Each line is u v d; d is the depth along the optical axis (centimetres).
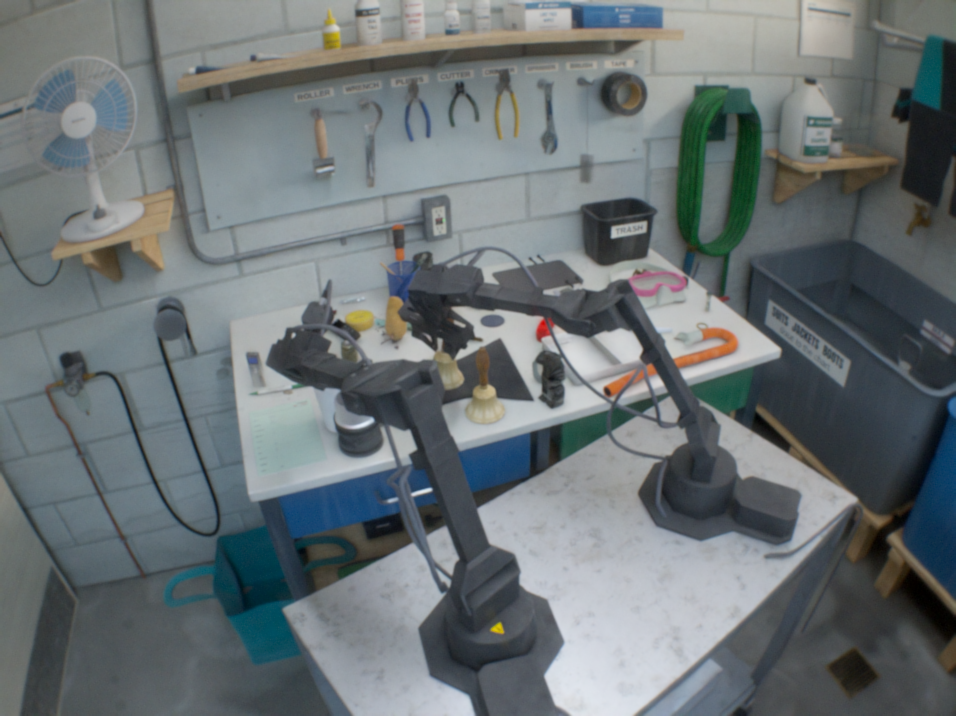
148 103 141.6
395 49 137.7
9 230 142.1
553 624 96.4
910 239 216.6
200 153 151.3
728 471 111.4
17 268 147.7
